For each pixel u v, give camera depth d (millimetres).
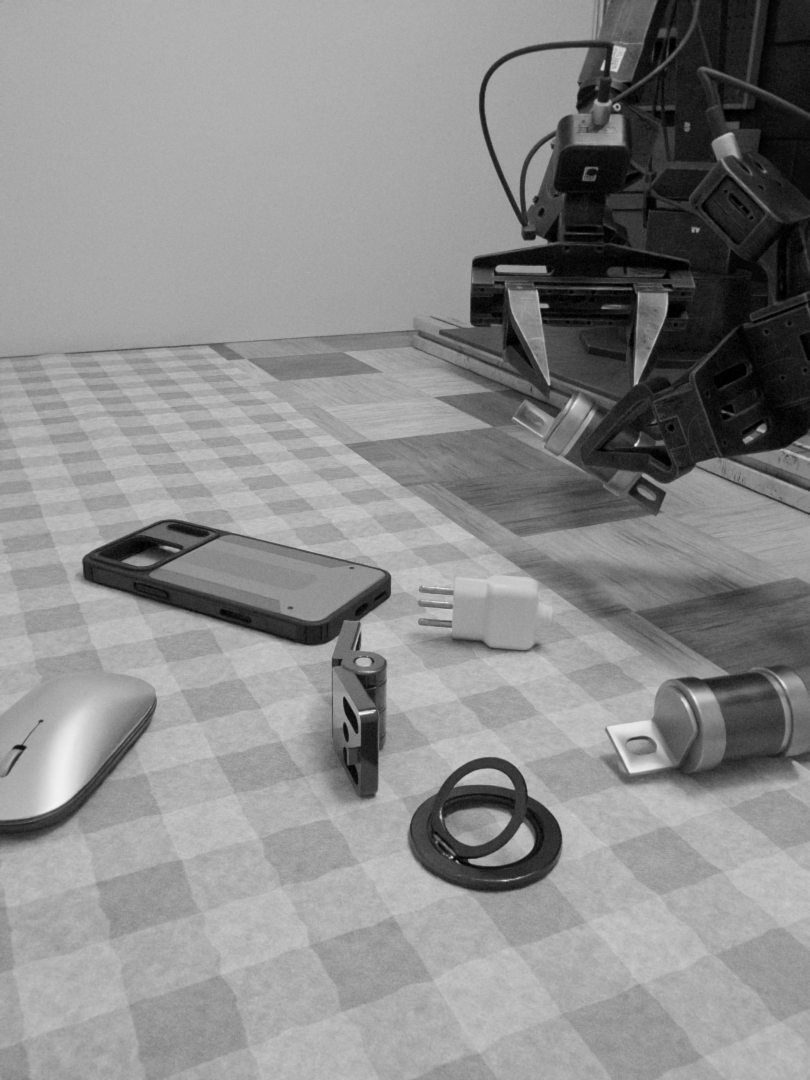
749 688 414
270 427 904
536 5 1301
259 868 360
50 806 373
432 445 871
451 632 536
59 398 984
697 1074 285
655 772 421
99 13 1089
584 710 465
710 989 313
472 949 325
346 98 1236
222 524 677
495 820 389
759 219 468
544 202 744
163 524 638
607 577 615
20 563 605
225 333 1273
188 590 549
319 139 1240
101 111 1123
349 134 1254
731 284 980
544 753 432
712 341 992
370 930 334
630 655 516
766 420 501
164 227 1196
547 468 817
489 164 1350
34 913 337
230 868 360
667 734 420
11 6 1052
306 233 1274
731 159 476
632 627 552
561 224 685
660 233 1016
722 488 779
